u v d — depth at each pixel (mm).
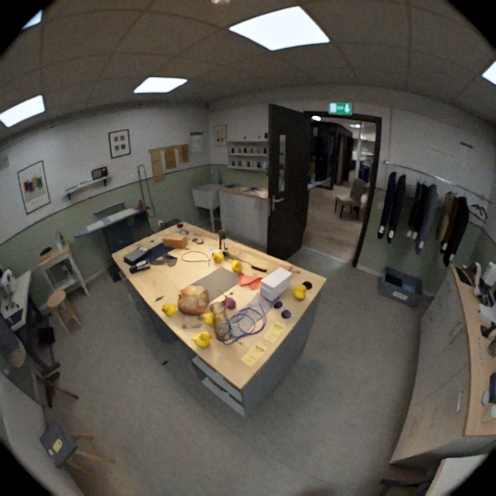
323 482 599
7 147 781
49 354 1253
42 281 1798
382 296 2233
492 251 934
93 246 2490
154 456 766
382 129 1784
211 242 1701
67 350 1404
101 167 2161
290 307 1049
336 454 796
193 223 4085
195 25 669
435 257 1890
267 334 899
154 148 2814
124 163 2513
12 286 1045
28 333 1045
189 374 1489
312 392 1322
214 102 3153
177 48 955
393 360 1425
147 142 2684
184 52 1055
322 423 1062
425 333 1382
